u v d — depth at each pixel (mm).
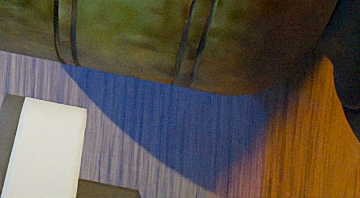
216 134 174
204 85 110
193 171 178
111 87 181
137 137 181
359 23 102
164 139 179
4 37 112
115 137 183
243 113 171
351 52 106
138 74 113
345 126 164
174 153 179
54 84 186
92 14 100
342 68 113
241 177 174
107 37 103
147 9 97
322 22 98
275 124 169
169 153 179
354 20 102
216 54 100
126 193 54
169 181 181
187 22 97
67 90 185
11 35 110
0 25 108
